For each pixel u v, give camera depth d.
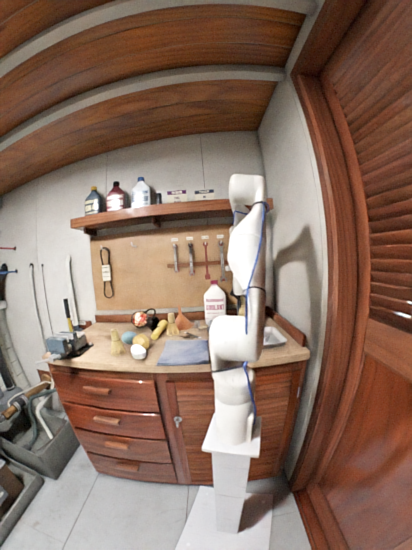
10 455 0.647
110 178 1.106
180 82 0.578
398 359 0.328
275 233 1.047
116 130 0.892
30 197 1.129
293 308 0.874
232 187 0.509
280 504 0.563
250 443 0.375
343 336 0.526
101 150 1.051
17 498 0.401
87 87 0.527
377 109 0.280
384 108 0.260
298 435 0.710
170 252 1.127
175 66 0.521
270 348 0.706
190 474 0.716
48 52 0.290
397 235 0.341
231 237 0.461
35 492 0.497
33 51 0.240
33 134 0.676
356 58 0.241
